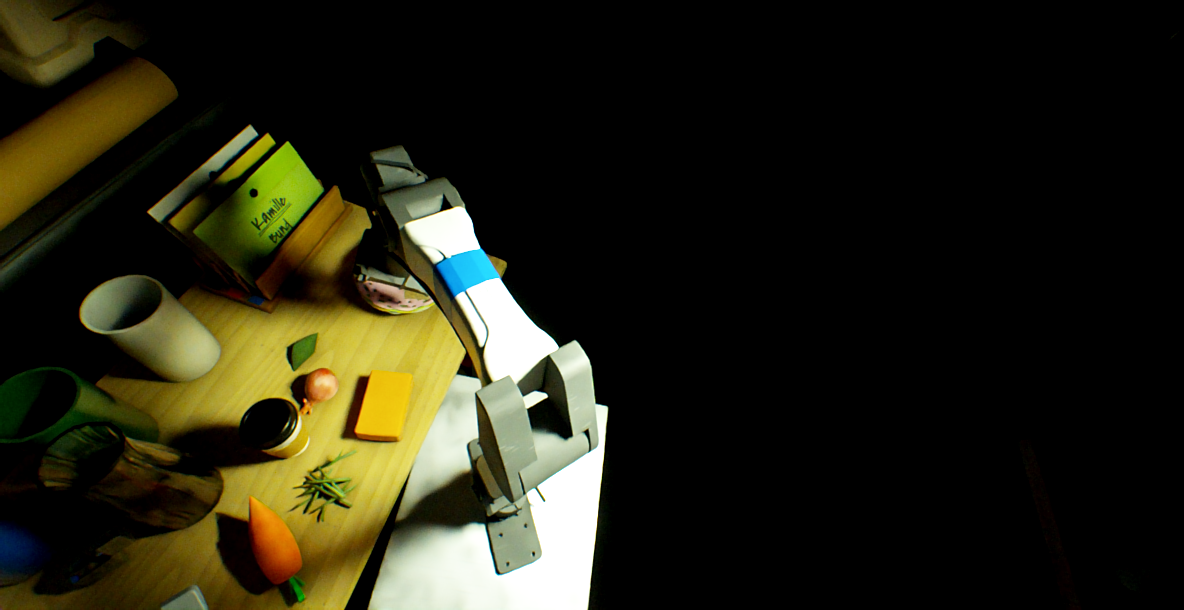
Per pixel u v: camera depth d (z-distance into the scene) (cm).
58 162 69.3
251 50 97.8
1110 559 73.1
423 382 74.9
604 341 178.5
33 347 99.5
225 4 103.8
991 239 135.1
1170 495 83.1
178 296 100.0
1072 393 99.7
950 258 140.2
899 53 156.1
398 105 160.8
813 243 205.1
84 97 72.8
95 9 83.6
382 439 67.6
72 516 56.9
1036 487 79.7
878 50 168.9
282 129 122.6
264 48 99.0
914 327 162.6
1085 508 77.1
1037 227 143.9
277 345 72.9
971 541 118.2
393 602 62.6
